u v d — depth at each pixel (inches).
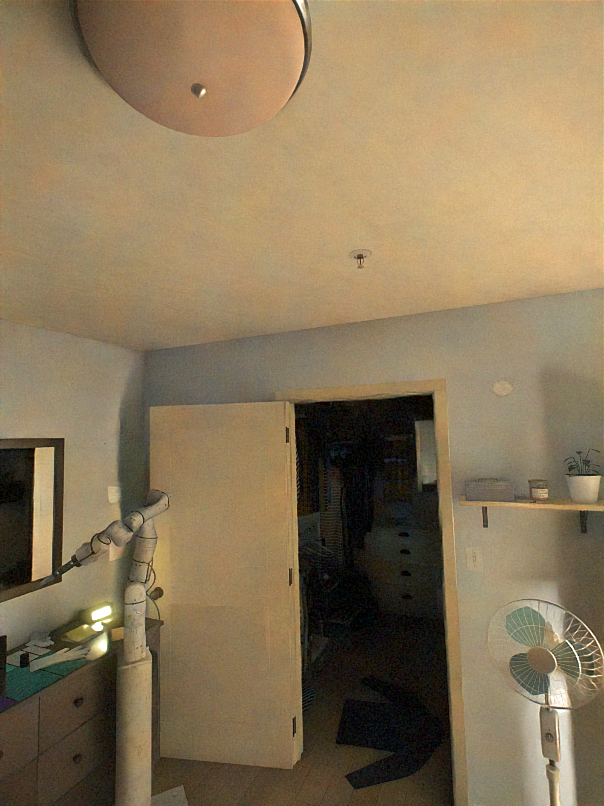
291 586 96.50
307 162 38.84
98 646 81.56
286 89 27.77
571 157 39.15
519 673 66.62
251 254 57.90
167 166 38.87
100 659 77.57
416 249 57.73
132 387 113.41
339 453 185.26
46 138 34.90
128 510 109.78
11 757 63.30
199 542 98.11
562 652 63.47
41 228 49.41
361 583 170.78
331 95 31.29
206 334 101.08
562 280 71.18
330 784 87.42
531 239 55.66
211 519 98.09
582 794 71.81
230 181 41.39
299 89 30.67
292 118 33.44
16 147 35.86
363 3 24.70
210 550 97.56
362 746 97.76
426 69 29.28
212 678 95.21
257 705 93.21
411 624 160.06
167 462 100.71
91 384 101.81
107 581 102.69
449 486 83.08
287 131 34.85
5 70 28.47
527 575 77.16
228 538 97.12
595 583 72.97
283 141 36.01
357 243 55.45
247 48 24.16
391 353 89.96
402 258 60.55
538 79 30.37
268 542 95.61
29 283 66.15
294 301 78.36
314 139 35.87
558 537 75.60
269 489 96.50
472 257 60.86
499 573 79.02
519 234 54.15
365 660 135.30
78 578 95.71
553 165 40.26
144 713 74.33
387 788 86.04
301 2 23.78
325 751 96.62
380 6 24.90
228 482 98.14
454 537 82.58
